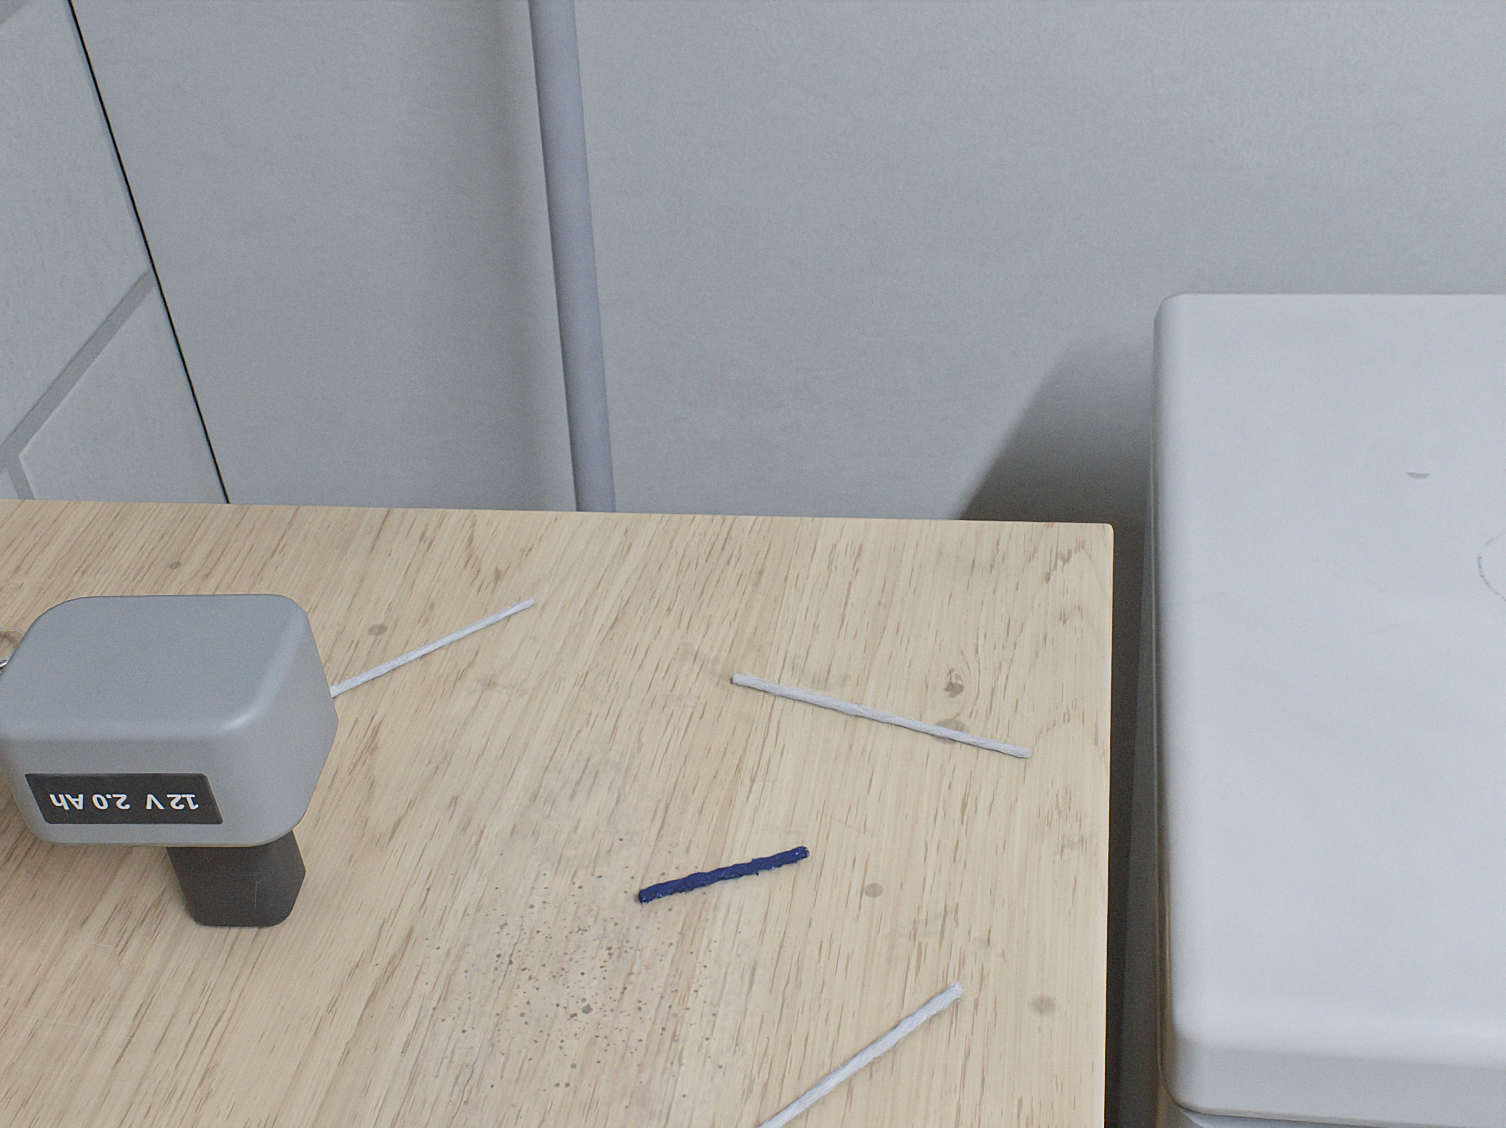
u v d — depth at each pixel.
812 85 1.047
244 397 1.244
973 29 1.013
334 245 1.161
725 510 1.238
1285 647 0.739
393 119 1.101
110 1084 0.554
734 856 0.606
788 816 0.618
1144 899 0.868
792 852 0.598
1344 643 0.738
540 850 0.616
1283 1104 0.618
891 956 0.567
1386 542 0.787
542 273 1.149
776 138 1.070
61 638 0.558
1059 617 0.688
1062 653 0.672
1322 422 0.861
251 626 0.555
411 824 0.631
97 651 0.552
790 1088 0.532
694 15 1.033
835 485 1.212
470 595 0.730
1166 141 1.034
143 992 0.582
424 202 1.132
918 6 1.010
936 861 0.597
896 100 1.044
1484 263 1.048
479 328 1.181
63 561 0.773
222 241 1.172
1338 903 0.633
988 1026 0.543
